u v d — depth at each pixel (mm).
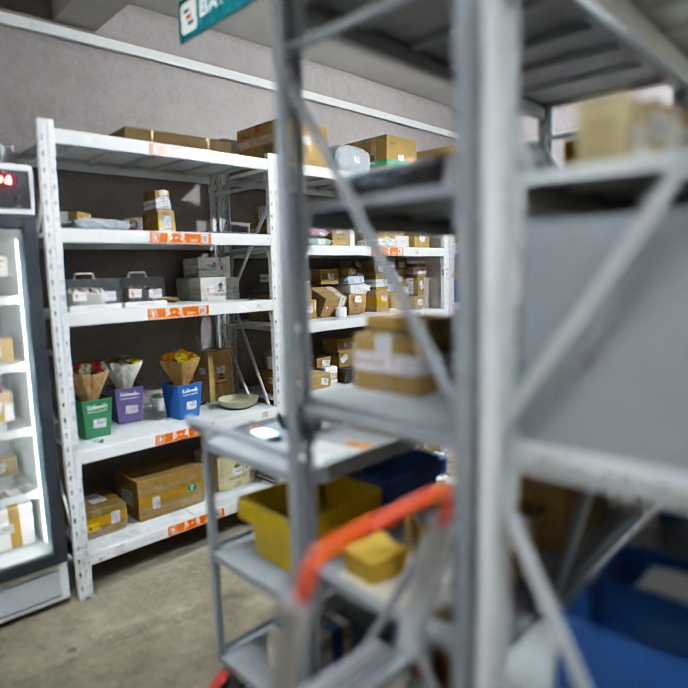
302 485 1422
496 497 932
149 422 2866
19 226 2150
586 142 851
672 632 978
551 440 929
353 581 1351
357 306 3827
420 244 4125
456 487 985
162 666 2015
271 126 3157
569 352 891
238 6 1844
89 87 2886
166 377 3331
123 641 2158
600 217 834
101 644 2140
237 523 3194
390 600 1147
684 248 759
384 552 1356
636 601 1019
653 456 816
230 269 3563
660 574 1099
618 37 1316
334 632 1742
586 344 870
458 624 1015
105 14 2684
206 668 2003
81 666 2015
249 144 3316
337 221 1343
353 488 1866
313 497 1353
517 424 1074
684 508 741
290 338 1267
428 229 1597
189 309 2719
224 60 3437
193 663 2030
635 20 1237
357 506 1718
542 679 1005
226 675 1816
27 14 2649
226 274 3207
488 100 863
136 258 3145
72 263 2901
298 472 1312
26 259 2179
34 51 2686
